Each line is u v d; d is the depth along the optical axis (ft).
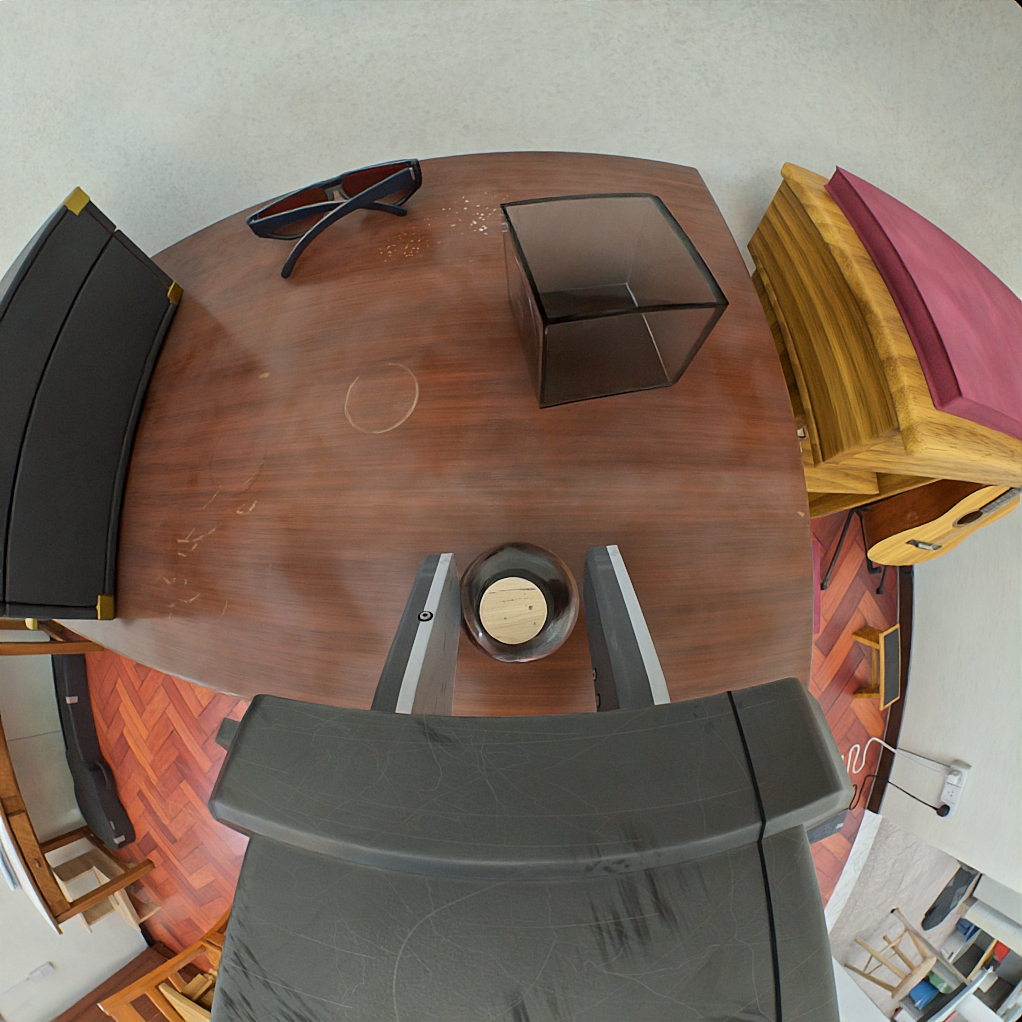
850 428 0.655
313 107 0.594
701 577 0.604
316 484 0.673
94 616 0.571
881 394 0.536
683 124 0.663
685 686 0.574
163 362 0.778
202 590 0.652
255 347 0.746
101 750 3.023
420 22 0.388
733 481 0.629
